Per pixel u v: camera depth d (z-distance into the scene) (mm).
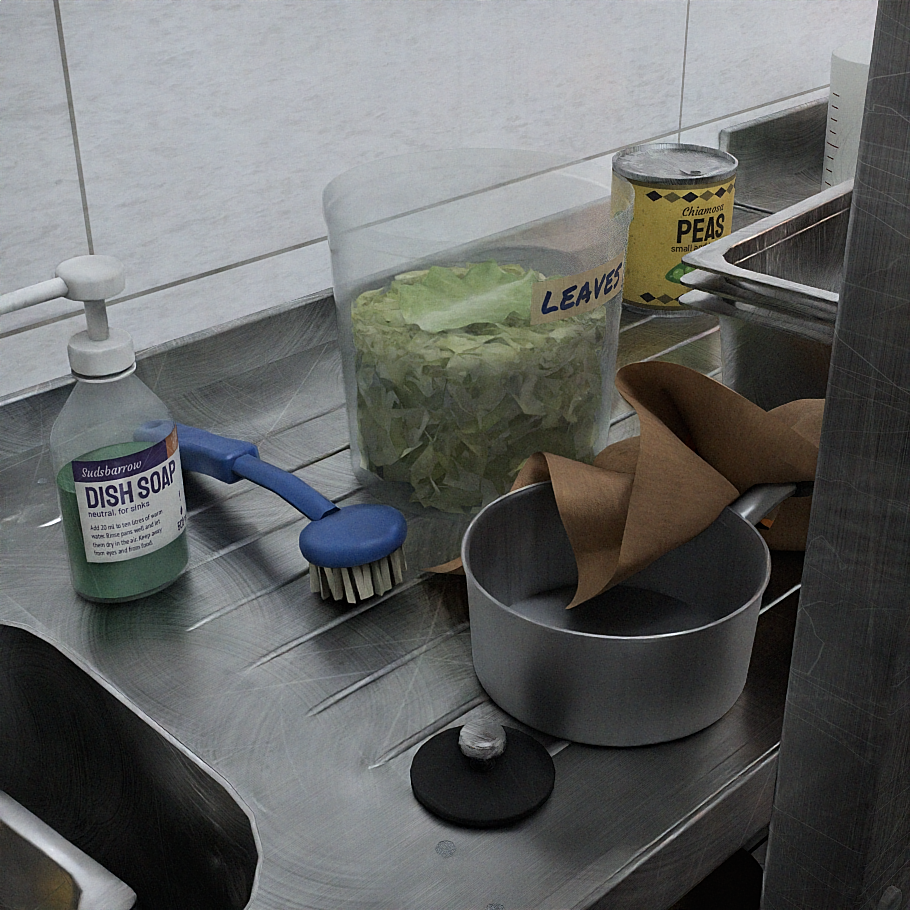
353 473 910
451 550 824
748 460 723
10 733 791
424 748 657
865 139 337
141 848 730
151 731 686
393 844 609
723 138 1396
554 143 1231
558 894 578
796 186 1454
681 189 1089
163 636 749
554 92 1208
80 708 741
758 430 710
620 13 1233
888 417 359
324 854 604
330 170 1062
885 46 325
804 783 426
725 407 724
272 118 1008
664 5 1272
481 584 732
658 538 709
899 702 395
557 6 1175
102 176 927
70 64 884
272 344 1064
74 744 759
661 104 1318
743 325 892
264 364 1065
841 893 430
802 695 414
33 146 886
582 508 730
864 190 342
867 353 357
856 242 348
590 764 654
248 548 828
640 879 598
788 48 1433
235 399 1011
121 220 949
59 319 941
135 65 917
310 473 910
